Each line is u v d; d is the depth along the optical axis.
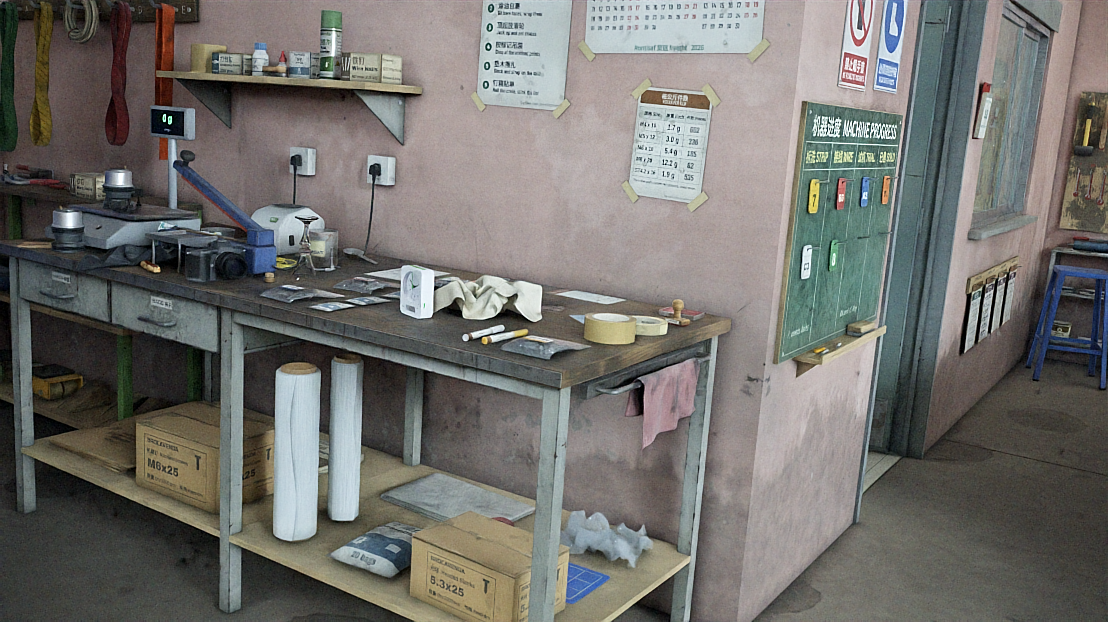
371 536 2.501
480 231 2.982
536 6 2.778
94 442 3.083
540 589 2.039
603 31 2.672
